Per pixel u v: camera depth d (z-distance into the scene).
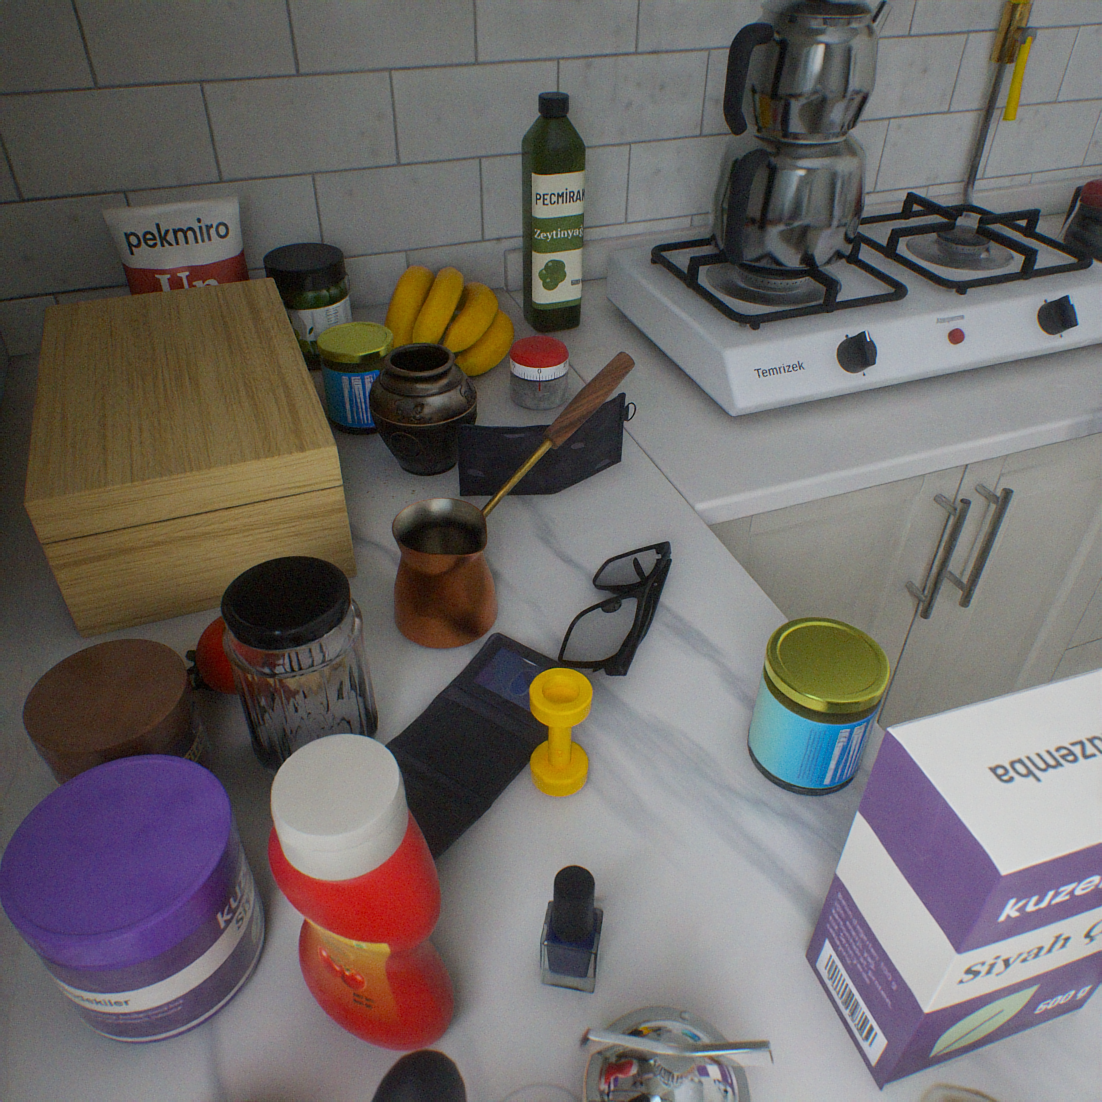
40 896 0.412
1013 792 0.360
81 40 0.907
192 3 0.921
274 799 0.364
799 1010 0.480
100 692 0.535
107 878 0.419
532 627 0.706
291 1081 0.449
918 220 1.230
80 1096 0.443
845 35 0.858
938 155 1.363
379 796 0.366
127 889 0.415
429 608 0.664
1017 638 1.283
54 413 0.704
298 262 0.975
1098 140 1.459
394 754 0.592
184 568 0.686
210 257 0.944
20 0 0.871
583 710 0.539
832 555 1.018
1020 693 0.401
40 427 0.688
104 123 0.954
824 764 0.564
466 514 0.687
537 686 0.549
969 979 0.387
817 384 0.945
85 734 0.510
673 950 0.504
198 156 1.003
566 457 0.831
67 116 0.938
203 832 0.439
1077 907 0.375
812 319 0.978
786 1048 0.465
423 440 0.819
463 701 0.637
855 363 0.937
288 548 0.710
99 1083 0.448
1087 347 1.103
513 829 0.564
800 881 0.538
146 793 0.456
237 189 1.038
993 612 1.218
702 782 0.593
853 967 0.452
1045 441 0.971
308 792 0.367
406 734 0.607
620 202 1.219
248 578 0.538
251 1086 0.447
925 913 0.383
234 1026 0.470
